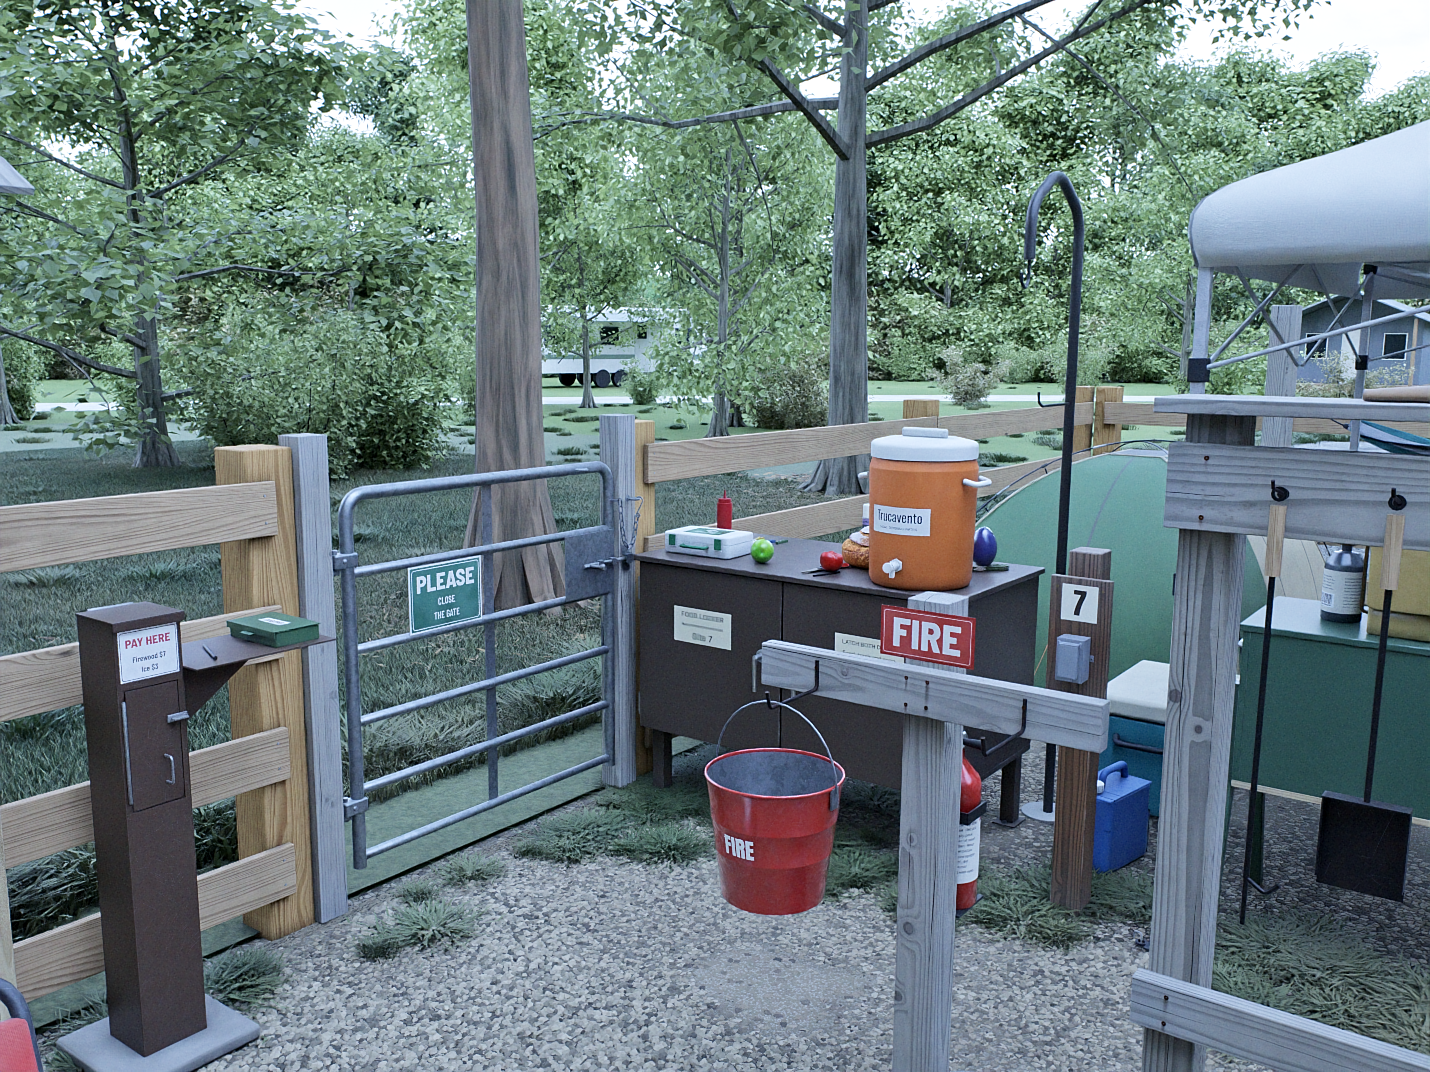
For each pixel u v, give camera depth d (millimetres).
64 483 13161
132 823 2594
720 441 4644
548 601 3986
